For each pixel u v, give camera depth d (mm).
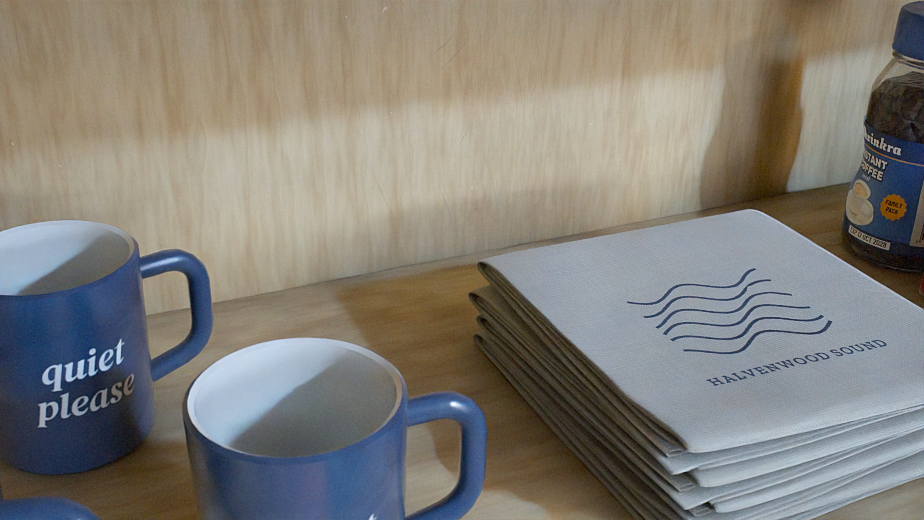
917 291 656
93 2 522
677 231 600
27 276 495
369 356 392
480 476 409
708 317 516
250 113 582
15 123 530
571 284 540
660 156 727
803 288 544
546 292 529
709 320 513
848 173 820
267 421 410
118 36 534
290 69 582
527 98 659
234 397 395
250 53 568
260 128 589
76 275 504
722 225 607
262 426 409
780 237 595
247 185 600
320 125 604
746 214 622
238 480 338
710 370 469
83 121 544
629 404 445
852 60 770
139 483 469
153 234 587
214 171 588
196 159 580
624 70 683
